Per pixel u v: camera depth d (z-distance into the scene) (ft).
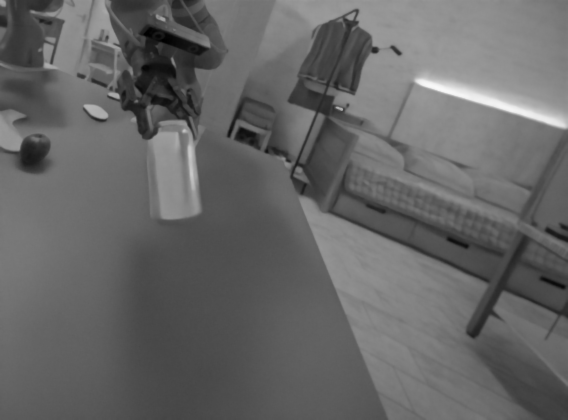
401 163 8.642
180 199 0.967
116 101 4.016
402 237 7.425
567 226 4.285
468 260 7.016
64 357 0.922
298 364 1.147
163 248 1.534
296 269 1.715
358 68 8.120
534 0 8.739
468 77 9.292
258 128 9.484
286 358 1.155
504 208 8.041
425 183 7.959
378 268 6.071
